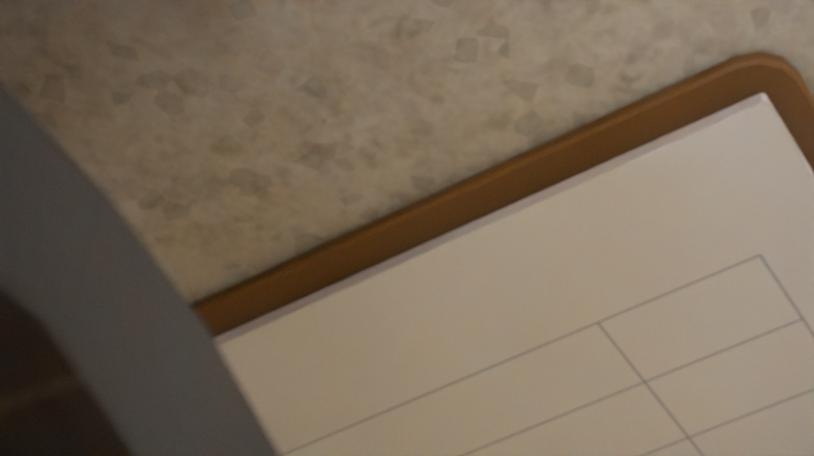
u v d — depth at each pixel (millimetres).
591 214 289
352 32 269
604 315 306
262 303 304
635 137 282
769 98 278
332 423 322
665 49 274
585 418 324
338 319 303
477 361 312
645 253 296
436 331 306
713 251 296
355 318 303
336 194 291
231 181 288
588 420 325
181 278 303
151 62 271
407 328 306
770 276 301
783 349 314
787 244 296
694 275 300
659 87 279
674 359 314
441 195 290
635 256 296
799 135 283
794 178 286
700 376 318
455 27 269
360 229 295
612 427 326
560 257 296
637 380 318
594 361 314
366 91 277
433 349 310
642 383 318
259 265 302
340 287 299
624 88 279
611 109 282
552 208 288
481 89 278
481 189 288
